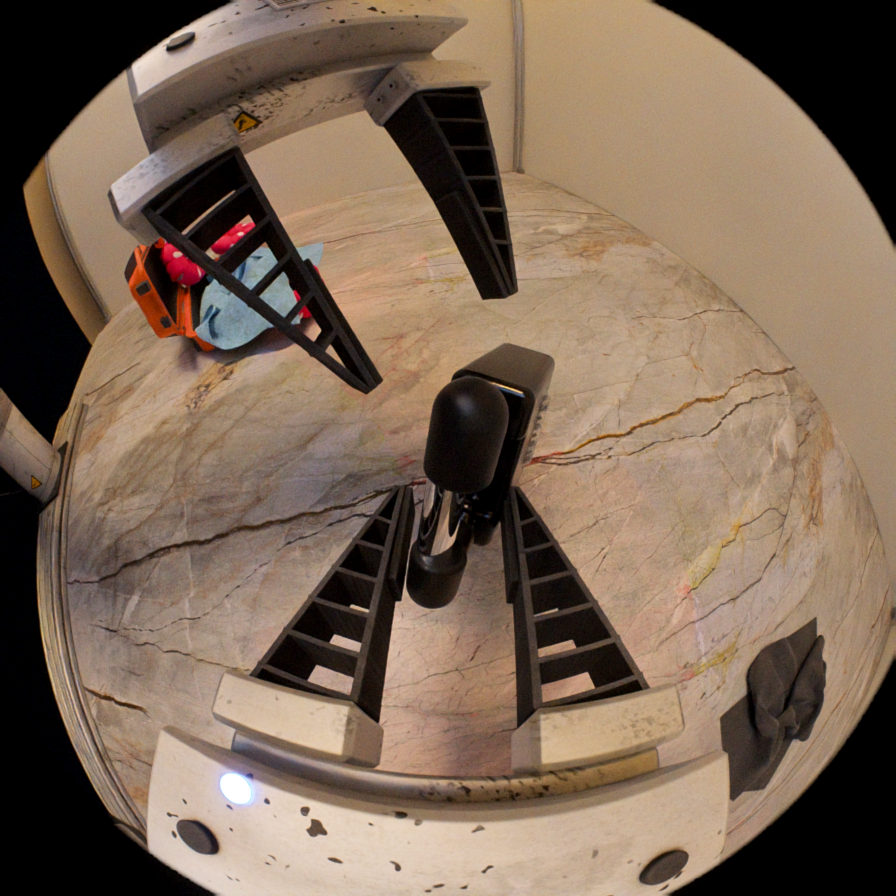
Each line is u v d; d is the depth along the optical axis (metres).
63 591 0.200
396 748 0.176
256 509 0.276
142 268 0.236
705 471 0.274
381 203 0.641
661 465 0.281
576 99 0.440
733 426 0.300
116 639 0.195
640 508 0.262
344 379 0.076
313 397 0.337
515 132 0.677
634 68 0.239
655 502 0.263
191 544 0.257
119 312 0.564
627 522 0.256
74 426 0.326
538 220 0.560
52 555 0.204
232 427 0.324
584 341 0.366
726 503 0.255
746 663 0.171
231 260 0.051
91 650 0.178
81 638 0.182
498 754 0.171
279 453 0.304
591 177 0.597
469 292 0.418
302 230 0.594
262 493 0.283
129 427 0.339
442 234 0.521
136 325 0.492
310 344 0.063
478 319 0.388
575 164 0.610
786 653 0.152
